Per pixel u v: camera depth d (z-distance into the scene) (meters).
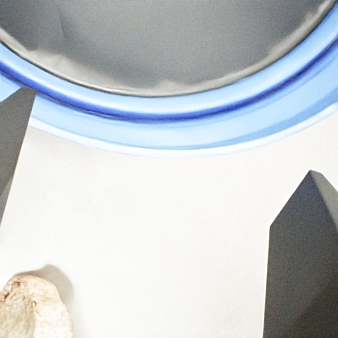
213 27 0.195
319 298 0.058
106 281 0.208
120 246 0.206
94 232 0.203
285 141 0.215
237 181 0.213
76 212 0.200
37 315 0.187
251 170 0.213
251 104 0.198
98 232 0.203
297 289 0.063
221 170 0.210
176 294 0.216
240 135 0.185
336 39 0.201
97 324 0.210
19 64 0.175
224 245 0.217
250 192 0.215
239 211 0.215
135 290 0.211
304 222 0.066
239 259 0.219
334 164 0.222
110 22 0.186
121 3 0.186
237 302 0.223
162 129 0.186
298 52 0.200
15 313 0.194
